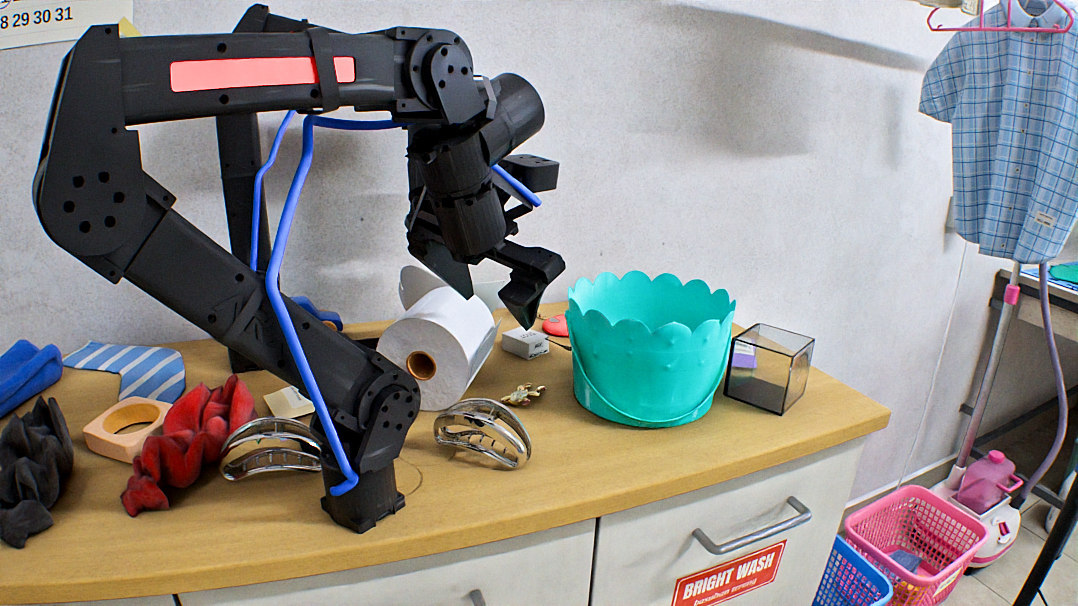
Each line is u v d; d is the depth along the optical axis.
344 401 0.429
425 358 0.687
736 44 1.023
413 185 0.720
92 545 0.398
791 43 1.068
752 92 1.069
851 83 1.158
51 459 0.429
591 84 0.946
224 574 0.408
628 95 0.977
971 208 1.130
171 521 0.444
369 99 0.383
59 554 0.380
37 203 0.240
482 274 0.981
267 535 0.446
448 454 0.581
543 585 0.560
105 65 0.240
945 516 1.440
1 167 0.636
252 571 0.417
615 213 1.039
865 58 1.153
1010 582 1.387
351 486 0.443
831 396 0.714
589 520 0.553
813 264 1.270
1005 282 1.680
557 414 0.665
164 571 0.390
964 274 1.551
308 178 0.827
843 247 1.294
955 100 1.119
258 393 0.675
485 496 0.519
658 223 1.079
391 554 0.460
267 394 0.674
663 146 1.033
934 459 1.827
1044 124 0.964
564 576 0.566
